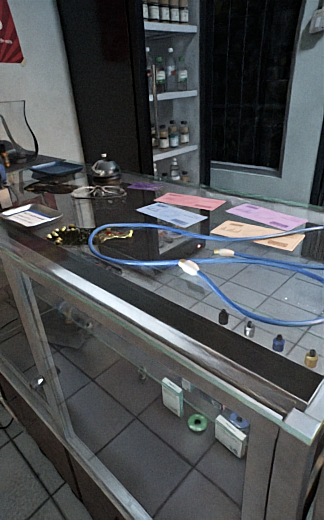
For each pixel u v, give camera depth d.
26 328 0.688
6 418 1.398
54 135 2.078
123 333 0.394
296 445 0.264
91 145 2.157
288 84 2.074
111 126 1.956
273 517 0.325
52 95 1.995
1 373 1.111
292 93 2.050
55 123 2.060
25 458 1.244
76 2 1.774
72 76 2.021
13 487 1.162
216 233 0.584
